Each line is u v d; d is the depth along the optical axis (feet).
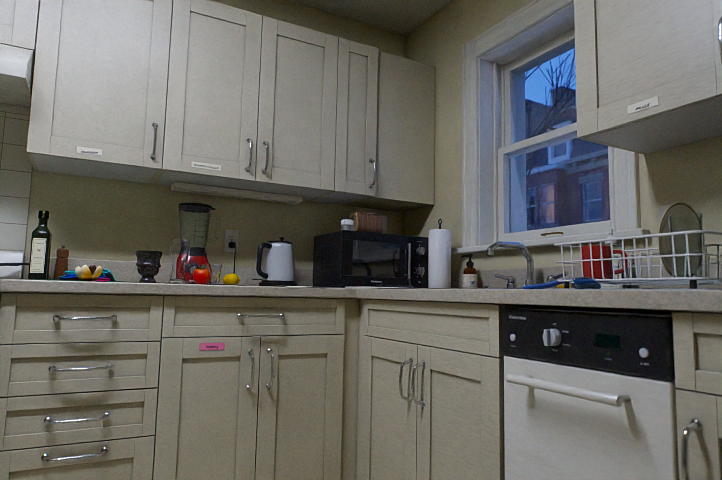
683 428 3.044
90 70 6.361
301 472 6.269
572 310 4.025
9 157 6.748
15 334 4.984
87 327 5.303
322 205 8.886
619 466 3.402
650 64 4.396
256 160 7.265
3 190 6.688
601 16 4.866
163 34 6.792
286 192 8.011
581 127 4.950
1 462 4.850
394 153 8.487
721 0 3.897
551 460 3.889
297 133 7.628
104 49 6.457
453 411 4.957
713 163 4.871
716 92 3.885
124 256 7.329
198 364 5.797
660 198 5.304
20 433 4.960
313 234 8.760
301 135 7.656
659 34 4.343
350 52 8.182
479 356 4.649
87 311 5.315
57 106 6.158
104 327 5.377
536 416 4.045
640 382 3.314
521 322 4.233
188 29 6.955
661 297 3.142
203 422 5.772
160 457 5.508
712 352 2.956
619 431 3.419
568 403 3.789
